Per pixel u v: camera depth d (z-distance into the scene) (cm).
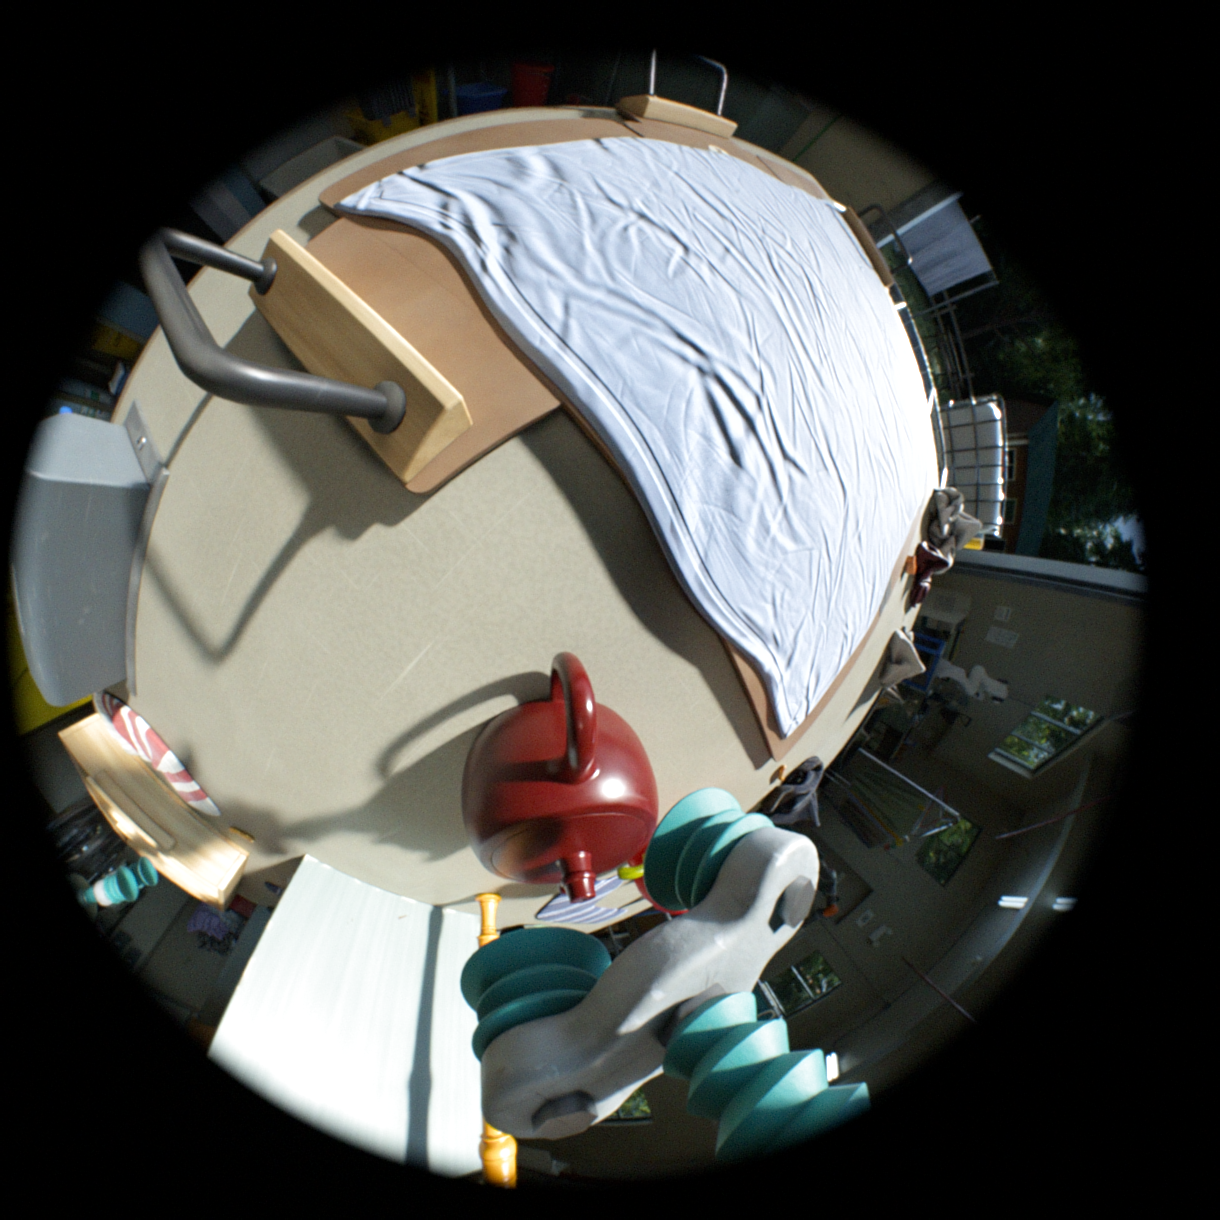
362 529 7.3
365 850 11.6
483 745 8.8
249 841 8.7
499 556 8.9
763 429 8.8
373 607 8.1
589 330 6.1
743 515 9.7
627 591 10.4
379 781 10.2
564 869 6.4
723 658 12.9
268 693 7.4
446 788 11.2
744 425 8.5
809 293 6.2
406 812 11.2
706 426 8.2
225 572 5.4
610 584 10.2
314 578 7.1
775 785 22.4
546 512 8.8
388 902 12.8
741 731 15.7
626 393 7.2
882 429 11.1
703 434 8.3
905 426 12.2
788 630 12.6
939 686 119.7
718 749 15.6
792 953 122.2
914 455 14.0
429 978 8.4
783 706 14.8
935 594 110.1
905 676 21.5
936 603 106.8
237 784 7.5
